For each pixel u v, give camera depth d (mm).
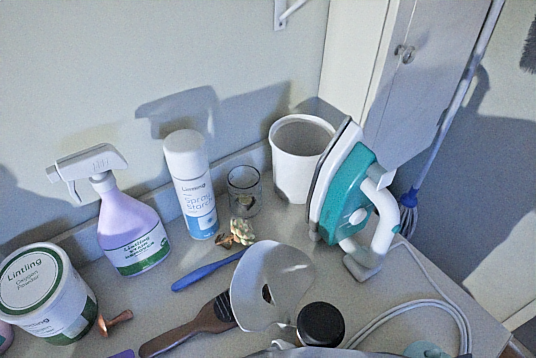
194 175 488
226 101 570
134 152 516
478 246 1114
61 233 517
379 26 508
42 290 397
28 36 328
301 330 400
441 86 748
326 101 700
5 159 390
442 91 770
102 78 413
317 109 738
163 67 459
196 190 513
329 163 477
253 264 495
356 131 446
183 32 445
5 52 322
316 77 680
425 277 561
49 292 395
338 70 630
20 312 373
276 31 543
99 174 408
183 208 555
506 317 1116
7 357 444
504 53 785
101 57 396
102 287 542
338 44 600
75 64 381
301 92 680
